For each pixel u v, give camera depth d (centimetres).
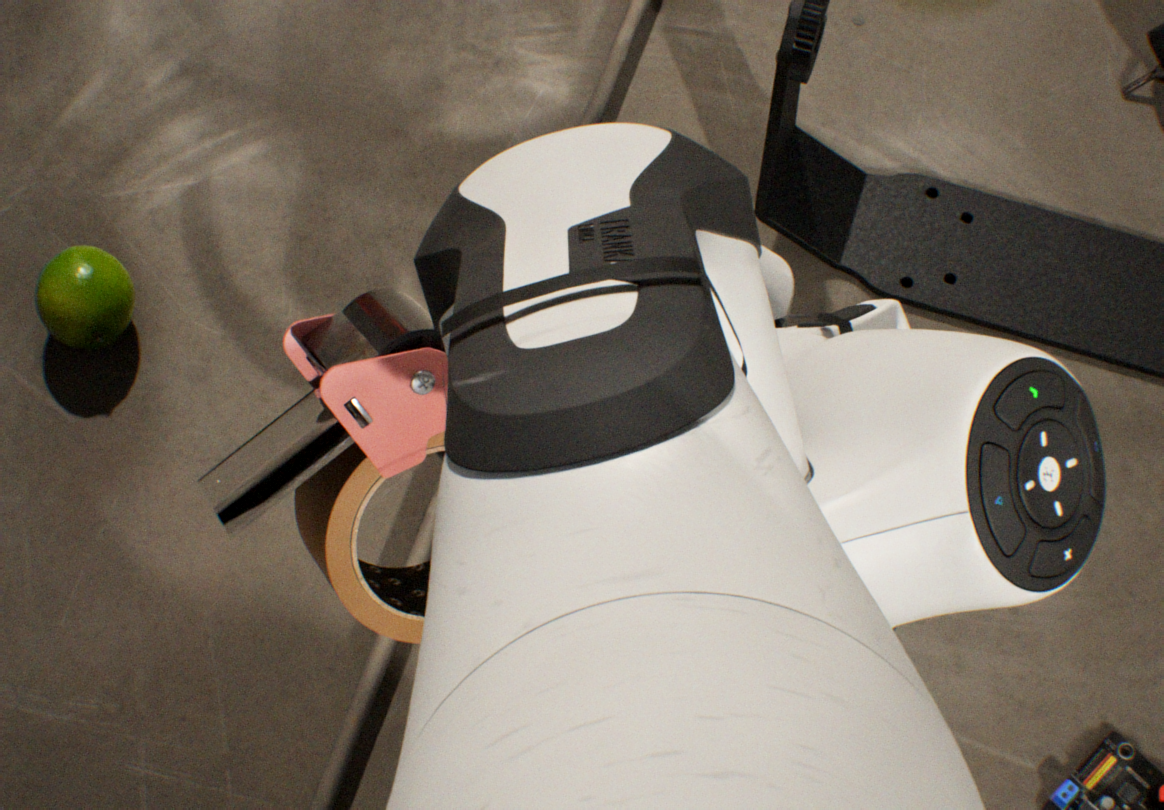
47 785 98.5
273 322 110.3
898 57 118.4
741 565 37.2
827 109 116.7
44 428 107.3
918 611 59.7
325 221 113.2
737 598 35.4
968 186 114.3
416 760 34.2
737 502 39.2
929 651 101.8
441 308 58.6
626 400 40.4
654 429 40.2
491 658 35.7
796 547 38.6
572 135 59.0
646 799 27.9
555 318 44.7
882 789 29.4
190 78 117.6
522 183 56.7
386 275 111.6
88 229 112.9
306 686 100.9
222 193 114.0
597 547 38.1
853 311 75.9
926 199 113.1
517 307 46.4
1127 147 115.7
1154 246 111.8
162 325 110.2
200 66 118.0
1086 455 60.7
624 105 116.7
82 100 117.0
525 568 38.4
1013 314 109.8
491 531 39.9
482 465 41.0
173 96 117.0
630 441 40.1
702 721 29.9
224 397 108.2
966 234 112.1
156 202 113.7
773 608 35.2
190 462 106.5
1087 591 103.3
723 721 29.9
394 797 34.4
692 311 43.7
